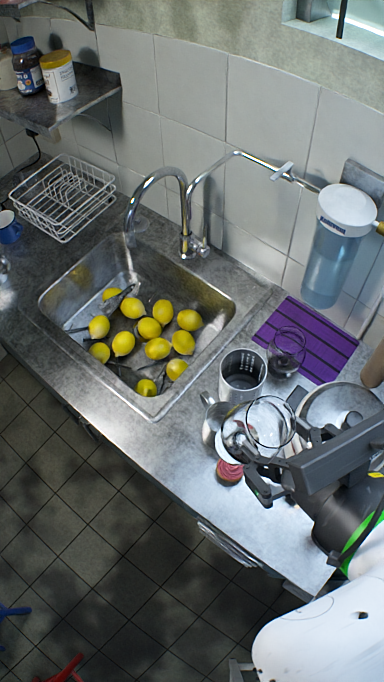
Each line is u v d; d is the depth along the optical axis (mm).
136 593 1595
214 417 1036
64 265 1256
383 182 720
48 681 1237
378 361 964
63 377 1091
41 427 1939
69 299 1320
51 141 1371
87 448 1895
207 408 1010
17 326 1164
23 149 1479
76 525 1730
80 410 1050
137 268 1426
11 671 1382
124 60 908
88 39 912
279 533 907
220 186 1065
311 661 235
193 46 761
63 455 1878
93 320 1299
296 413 903
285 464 500
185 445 1008
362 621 255
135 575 1632
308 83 677
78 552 1674
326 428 548
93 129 1221
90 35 896
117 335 1277
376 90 604
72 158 1346
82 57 982
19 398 2007
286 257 1102
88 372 1097
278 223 1027
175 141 1040
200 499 948
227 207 1110
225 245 1243
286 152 844
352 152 734
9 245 1308
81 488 1809
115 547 1689
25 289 1223
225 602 1576
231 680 1302
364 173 734
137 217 1305
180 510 1766
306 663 235
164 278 1355
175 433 1022
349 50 574
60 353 1123
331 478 378
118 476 1836
